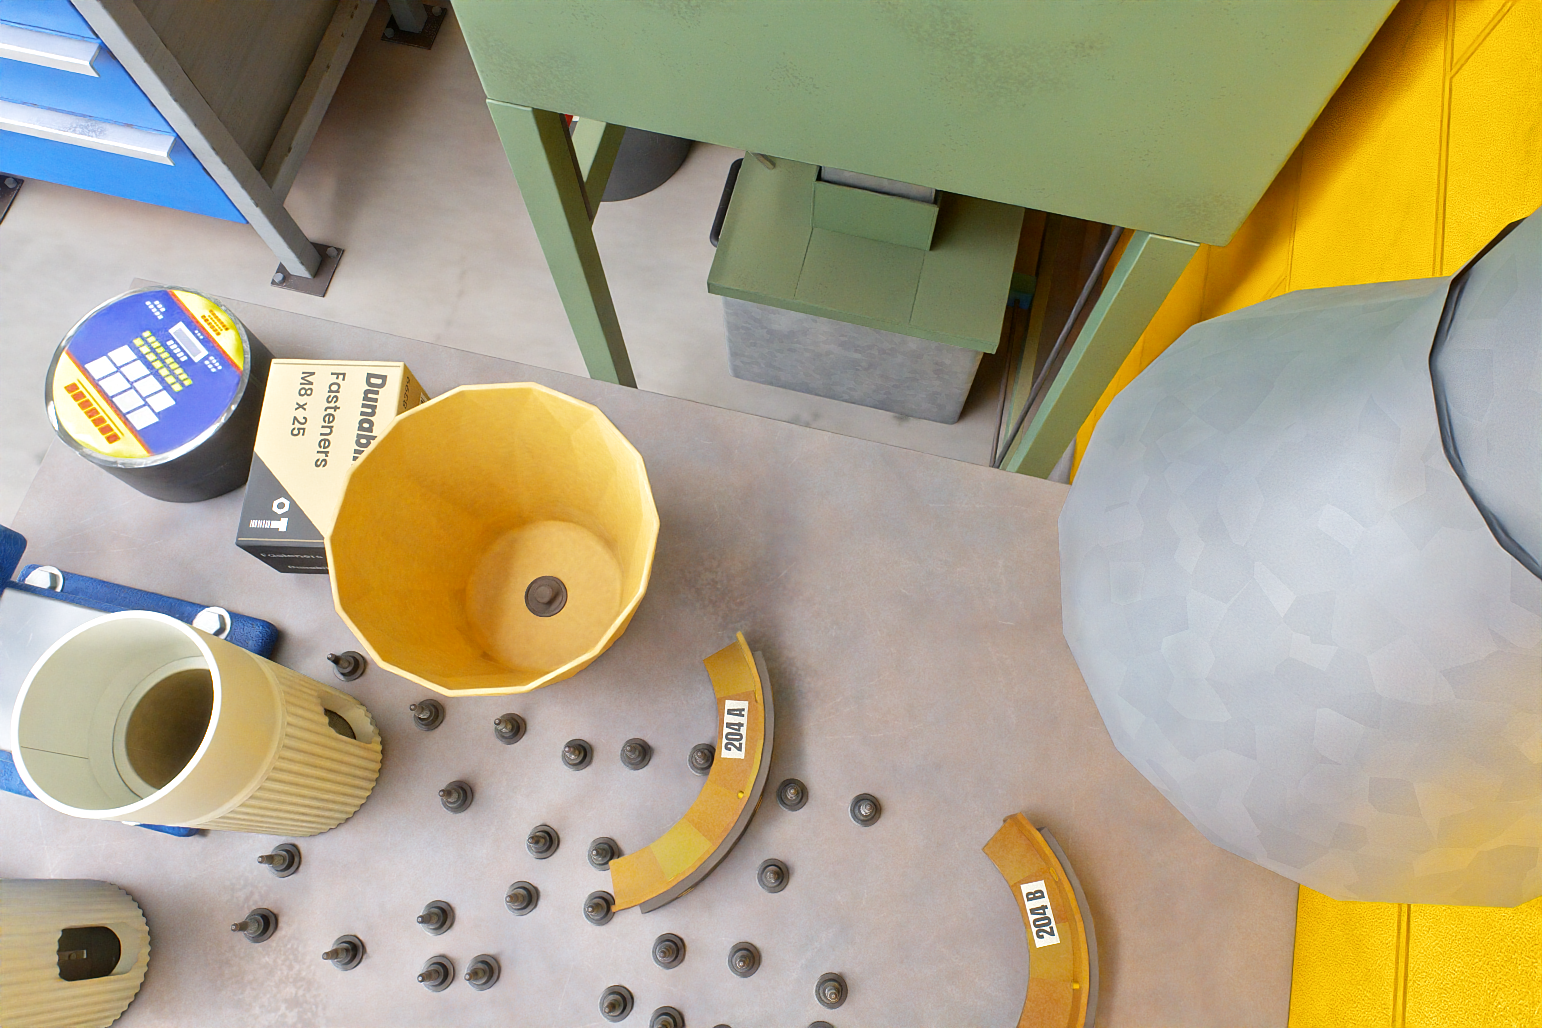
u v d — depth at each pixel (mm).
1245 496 267
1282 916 557
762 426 646
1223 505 273
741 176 1425
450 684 488
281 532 567
